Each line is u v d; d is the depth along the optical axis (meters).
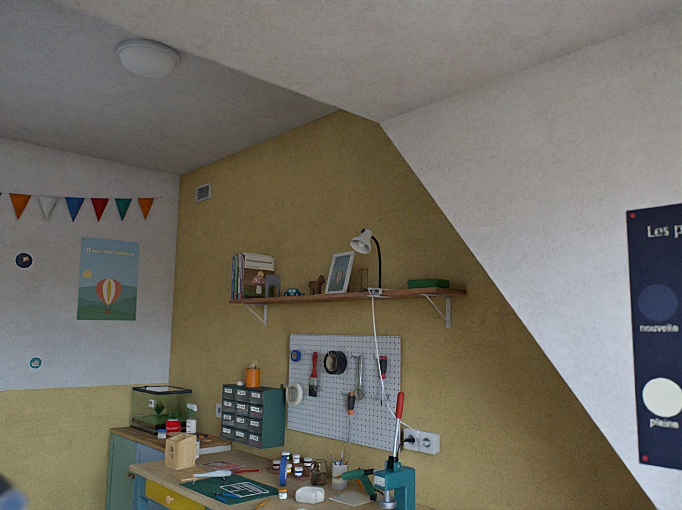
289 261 3.212
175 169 4.199
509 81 1.671
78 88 2.815
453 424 2.283
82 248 3.830
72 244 3.791
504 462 2.100
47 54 2.471
